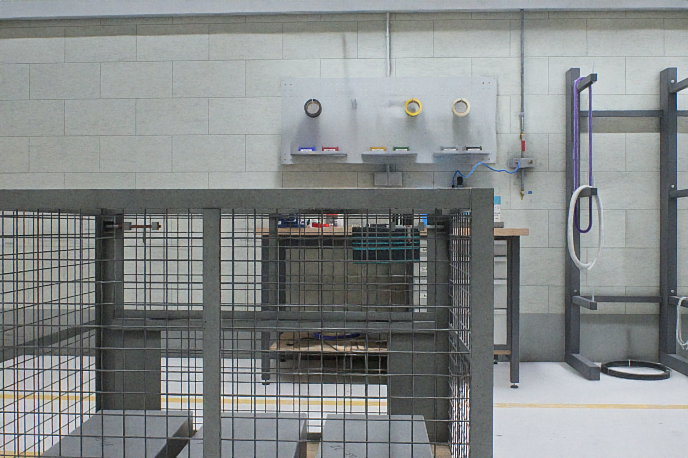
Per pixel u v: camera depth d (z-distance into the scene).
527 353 4.183
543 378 3.727
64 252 4.336
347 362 4.171
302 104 4.196
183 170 4.293
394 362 2.220
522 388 3.497
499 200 4.028
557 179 4.171
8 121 4.353
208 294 1.415
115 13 4.252
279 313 2.236
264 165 4.266
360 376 3.781
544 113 4.174
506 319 3.499
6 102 4.353
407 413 2.219
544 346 4.177
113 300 2.272
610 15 4.150
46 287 4.343
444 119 4.150
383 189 1.400
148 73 4.303
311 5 4.187
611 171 4.153
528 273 4.182
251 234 4.272
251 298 4.273
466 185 4.200
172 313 2.255
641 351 4.146
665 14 4.132
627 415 2.985
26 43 4.345
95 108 4.322
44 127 4.340
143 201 1.426
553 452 2.497
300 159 4.198
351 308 4.240
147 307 4.309
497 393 3.393
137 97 4.308
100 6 4.257
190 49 4.289
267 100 4.264
